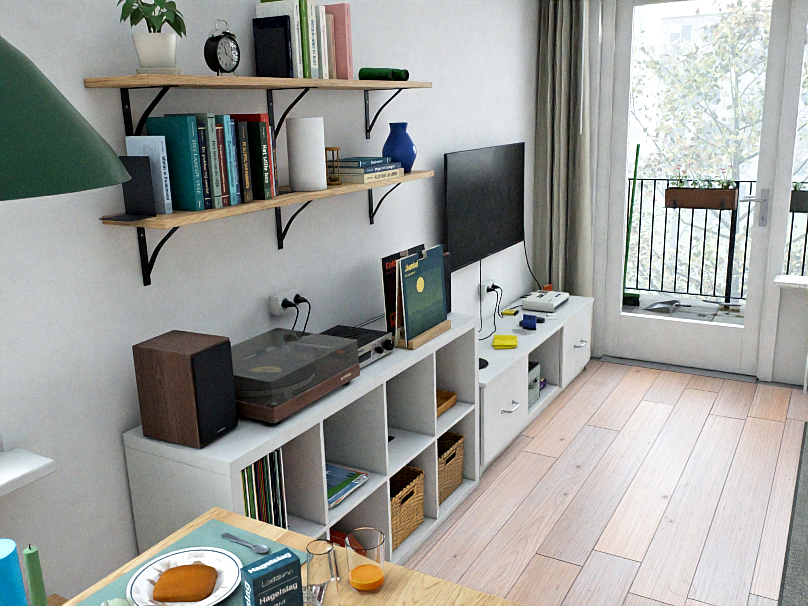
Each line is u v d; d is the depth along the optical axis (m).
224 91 2.263
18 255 1.745
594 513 3.014
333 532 2.683
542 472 3.362
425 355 2.698
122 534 2.095
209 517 1.640
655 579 2.588
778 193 4.094
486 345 3.683
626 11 4.296
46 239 1.803
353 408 2.555
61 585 1.938
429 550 2.801
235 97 2.306
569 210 4.606
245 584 1.198
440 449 3.241
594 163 4.500
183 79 1.823
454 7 3.479
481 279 4.060
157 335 2.132
